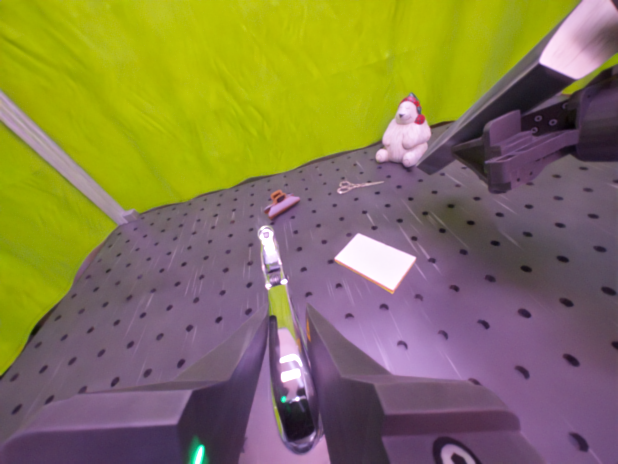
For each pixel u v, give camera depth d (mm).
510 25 543
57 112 501
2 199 452
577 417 199
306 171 652
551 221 347
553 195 383
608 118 142
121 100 500
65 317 437
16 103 475
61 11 403
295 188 596
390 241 391
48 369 360
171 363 320
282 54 504
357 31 500
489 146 173
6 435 300
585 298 263
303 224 479
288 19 472
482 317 272
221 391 57
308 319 104
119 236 623
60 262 514
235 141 627
